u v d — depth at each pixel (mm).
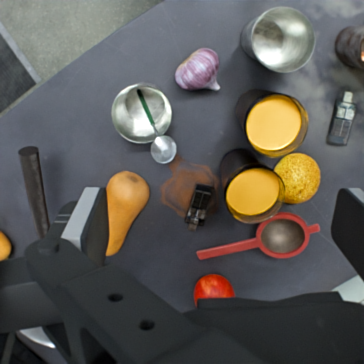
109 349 56
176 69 470
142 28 446
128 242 565
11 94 1263
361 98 495
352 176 543
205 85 441
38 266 78
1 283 79
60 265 79
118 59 460
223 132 506
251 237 574
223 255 584
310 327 64
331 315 67
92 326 59
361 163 535
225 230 566
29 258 81
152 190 534
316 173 506
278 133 415
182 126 500
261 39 456
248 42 408
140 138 429
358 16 449
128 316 58
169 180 529
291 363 56
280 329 64
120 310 60
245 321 66
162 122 445
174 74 472
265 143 419
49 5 1153
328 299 73
